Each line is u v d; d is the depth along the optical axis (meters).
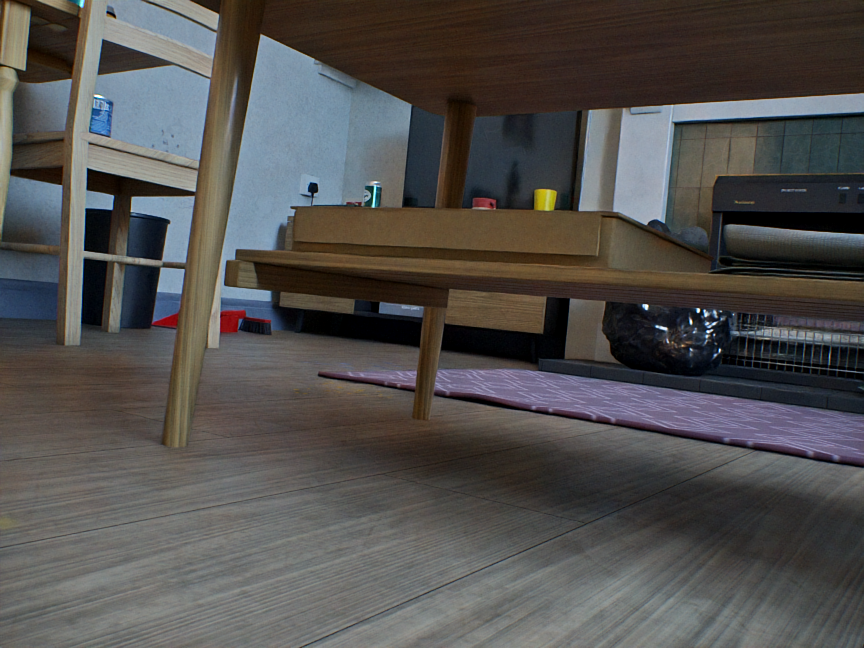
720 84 0.860
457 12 0.727
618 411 1.364
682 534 0.590
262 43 3.251
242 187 3.230
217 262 0.734
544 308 2.676
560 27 0.739
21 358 1.353
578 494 0.695
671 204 2.512
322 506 0.572
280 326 3.456
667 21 0.701
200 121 3.029
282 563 0.441
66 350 1.576
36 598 0.362
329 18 0.774
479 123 3.084
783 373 2.260
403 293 0.953
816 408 1.937
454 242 0.637
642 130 2.532
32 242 2.529
